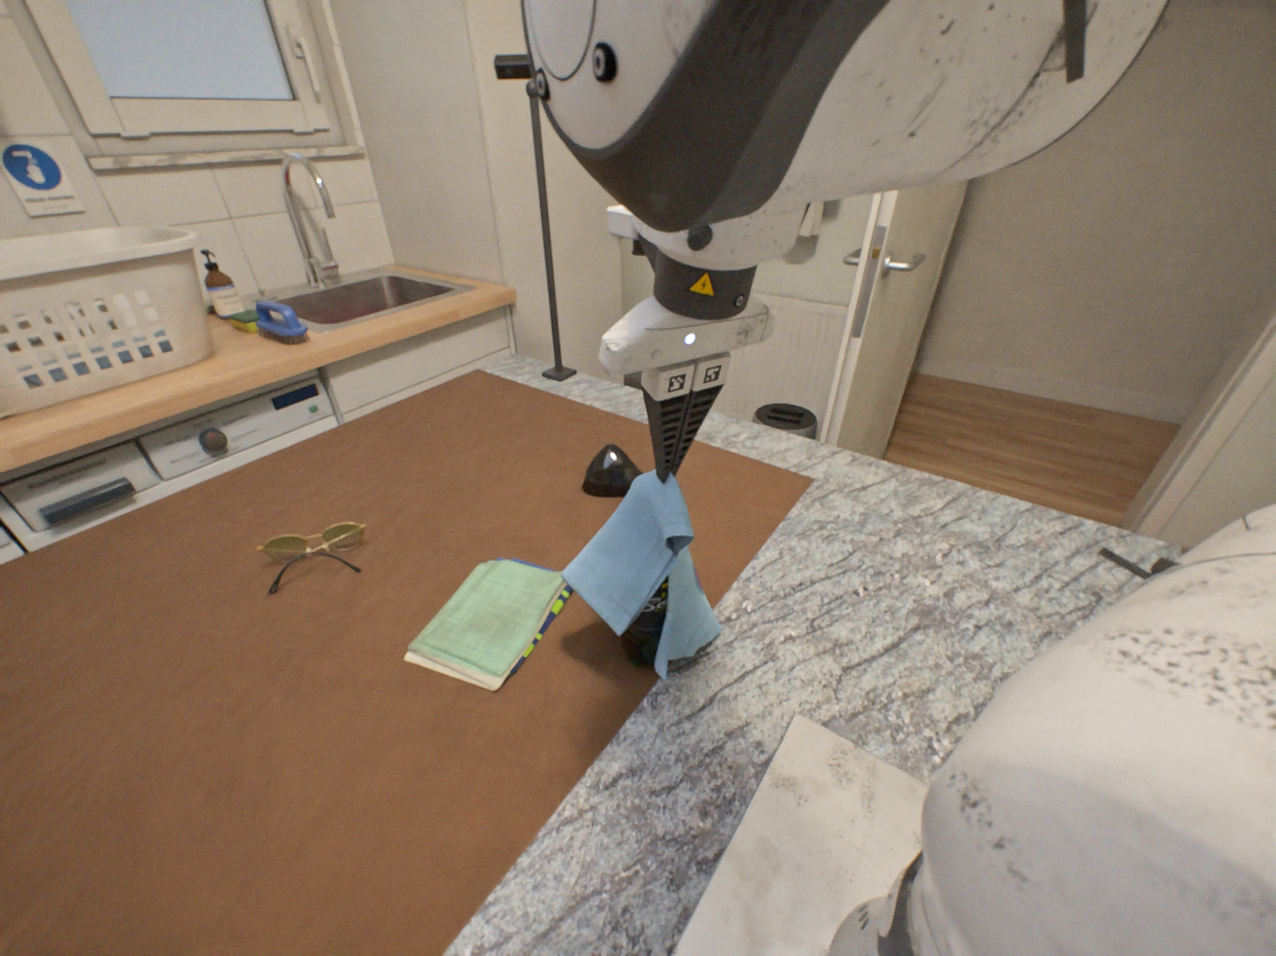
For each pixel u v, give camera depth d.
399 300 1.811
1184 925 0.083
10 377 0.907
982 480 2.318
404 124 1.568
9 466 0.862
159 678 0.573
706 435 0.996
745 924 0.379
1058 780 0.103
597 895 0.406
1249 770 0.091
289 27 1.494
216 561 0.726
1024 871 0.102
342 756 0.498
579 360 2.039
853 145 0.128
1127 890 0.089
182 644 0.610
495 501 0.831
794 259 2.088
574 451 0.954
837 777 0.462
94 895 0.411
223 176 1.447
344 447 0.979
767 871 0.405
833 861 0.410
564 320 1.897
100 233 1.150
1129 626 0.134
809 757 0.477
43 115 1.163
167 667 0.584
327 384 1.300
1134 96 2.288
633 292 2.597
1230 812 0.087
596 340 2.086
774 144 0.113
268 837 0.443
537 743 0.506
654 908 0.399
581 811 0.456
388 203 1.779
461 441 0.990
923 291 1.708
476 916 0.397
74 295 0.929
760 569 0.697
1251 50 2.065
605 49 0.108
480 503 0.827
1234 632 0.116
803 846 0.419
